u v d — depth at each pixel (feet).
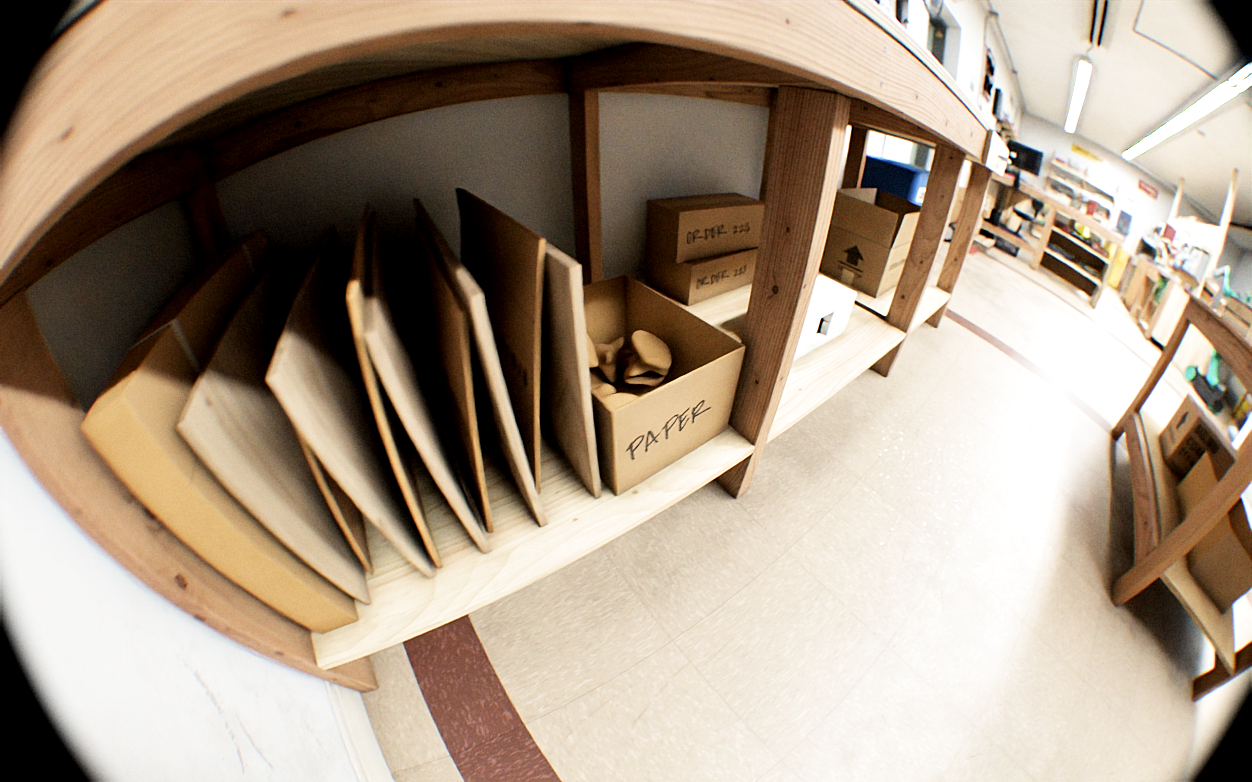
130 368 0.449
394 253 2.588
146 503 0.473
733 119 3.686
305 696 0.978
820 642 1.850
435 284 1.569
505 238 1.561
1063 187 13.778
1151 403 3.403
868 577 2.157
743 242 3.732
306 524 1.163
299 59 0.266
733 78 1.400
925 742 1.174
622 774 1.293
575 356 1.425
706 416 2.154
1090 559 1.731
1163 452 1.711
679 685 1.713
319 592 1.119
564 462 2.210
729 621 2.015
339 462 1.033
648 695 1.667
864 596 2.052
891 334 3.437
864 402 3.557
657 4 0.499
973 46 5.873
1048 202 7.670
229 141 1.209
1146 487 1.572
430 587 1.542
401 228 2.518
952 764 0.984
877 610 1.958
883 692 1.516
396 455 1.178
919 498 2.624
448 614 1.449
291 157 1.668
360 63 1.131
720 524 2.565
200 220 1.192
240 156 1.326
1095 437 2.922
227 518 0.732
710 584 2.216
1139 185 8.066
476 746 1.333
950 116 1.415
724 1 0.548
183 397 0.667
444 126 2.265
